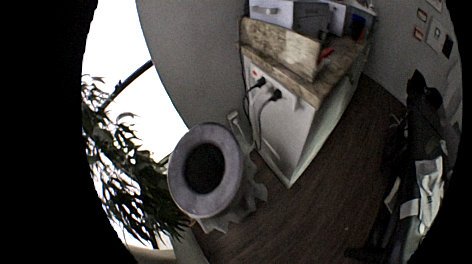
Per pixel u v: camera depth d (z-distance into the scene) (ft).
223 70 2.038
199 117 2.064
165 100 1.804
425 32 2.334
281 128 2.012
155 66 1.149
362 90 5.670
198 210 0.947
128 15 0.733
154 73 1.462
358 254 1.110
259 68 1.534
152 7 0.798
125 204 0.380
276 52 1.229
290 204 2.710
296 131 1.616
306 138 1.508
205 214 0.928
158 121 1.803
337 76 1.124
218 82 2.069
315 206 2.608
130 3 0.674
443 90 1.932
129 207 0.411
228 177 1.286
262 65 1.367
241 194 1.312
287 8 0.965
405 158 2.163
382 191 2.389
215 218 1.084
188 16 1.226
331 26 1.984
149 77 1.406
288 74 1.133
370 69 6.433
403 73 4.465
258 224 2.366
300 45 0.956
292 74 1.133
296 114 1.466
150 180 0.910
